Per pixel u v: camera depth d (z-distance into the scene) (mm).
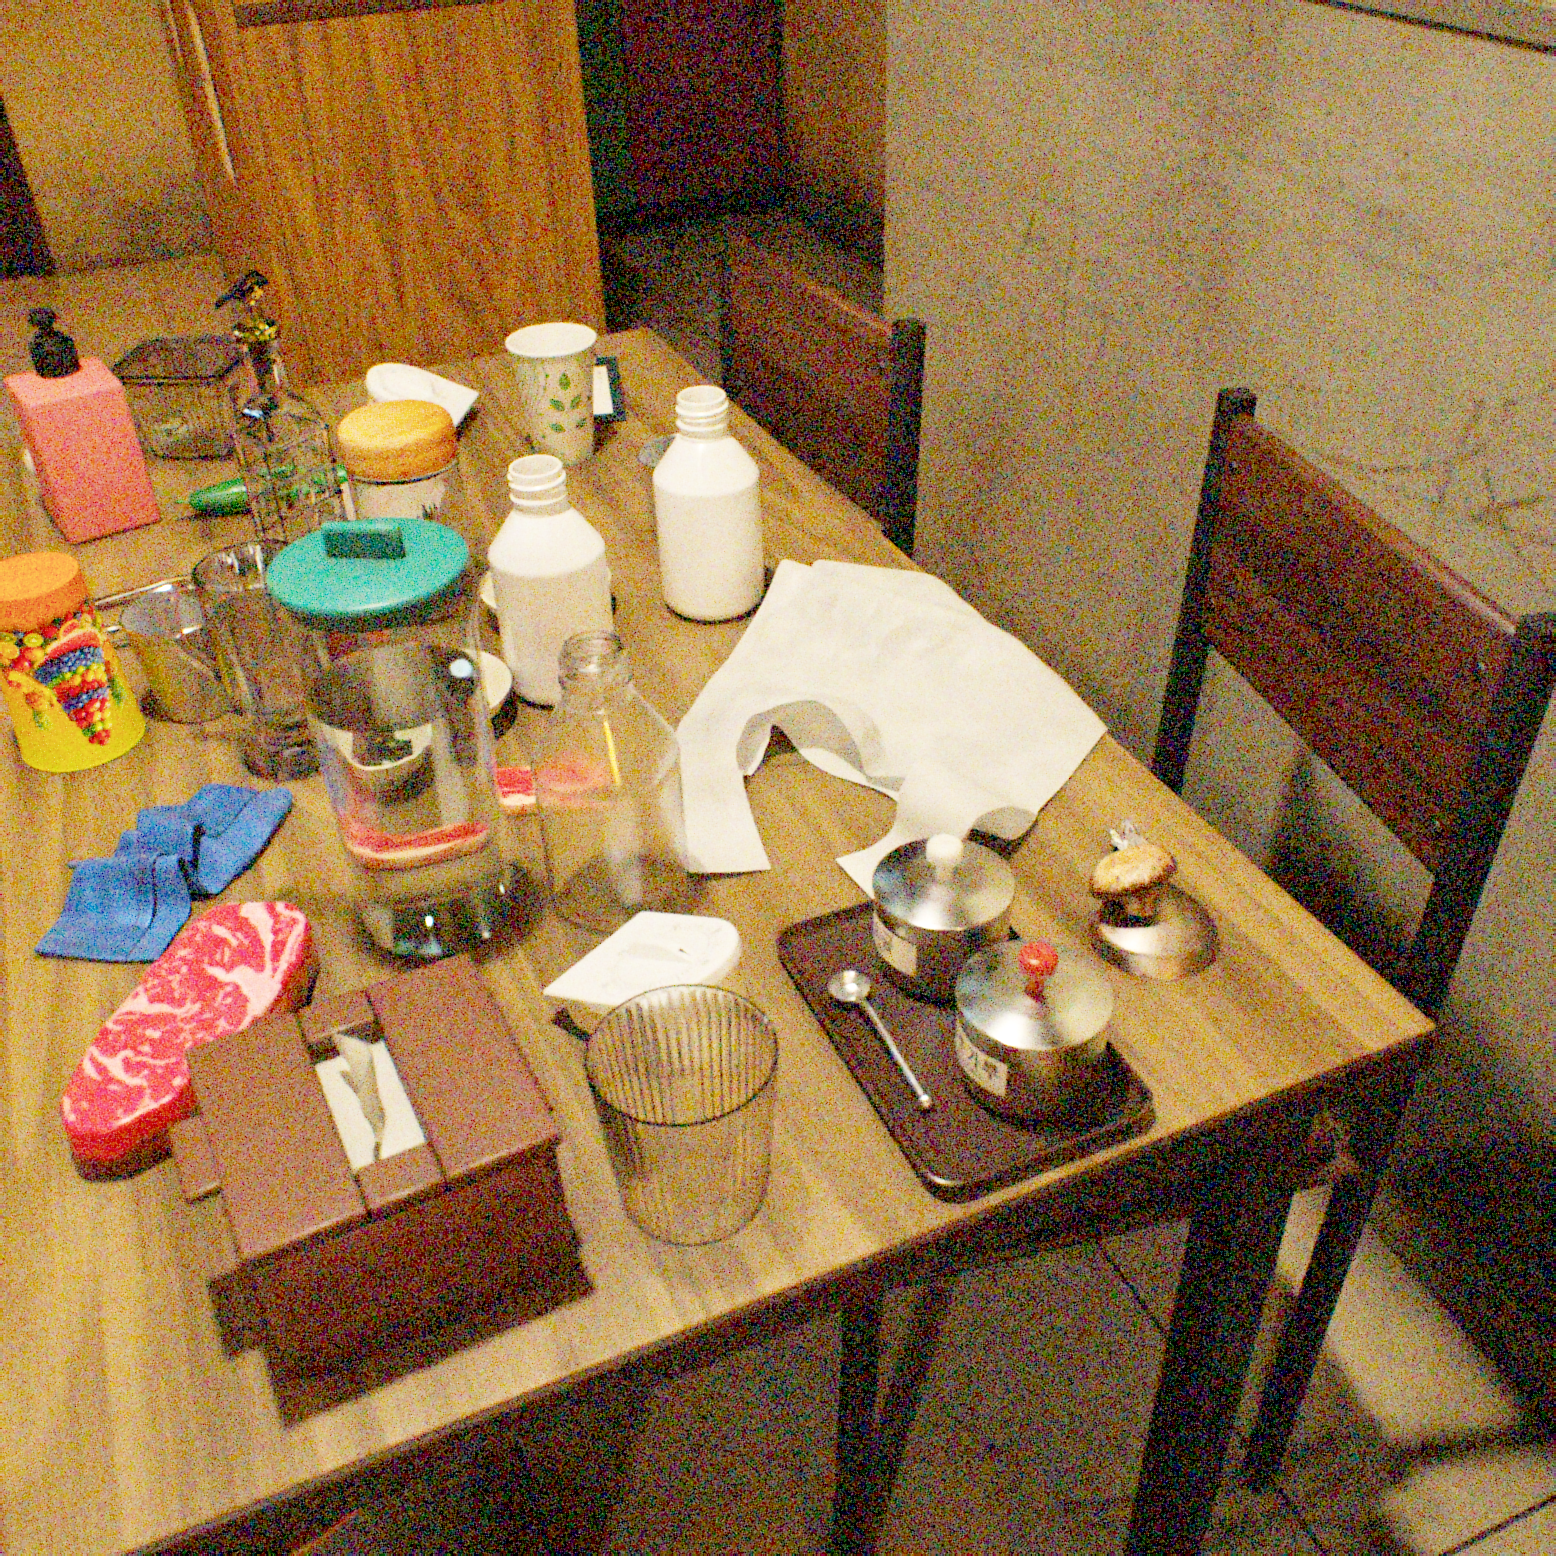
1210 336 1408
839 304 1335
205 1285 679
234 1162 619
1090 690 1775
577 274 2725
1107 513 1645
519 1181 630
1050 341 1661
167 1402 633
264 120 2394
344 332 2617
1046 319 1657
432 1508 1017
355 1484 614
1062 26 1495
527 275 2690
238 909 838
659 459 1244
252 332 1009
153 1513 595
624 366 1581
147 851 911
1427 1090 1399
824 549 1234
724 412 1072
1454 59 1080
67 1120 718
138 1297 675
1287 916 856
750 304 1501
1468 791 904
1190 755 1617
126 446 1267
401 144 2492
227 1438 619
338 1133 631
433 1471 630
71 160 4142
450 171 2545
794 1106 753
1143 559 1604
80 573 978
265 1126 634
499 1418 629
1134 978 819
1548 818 1181
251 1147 625
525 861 918
